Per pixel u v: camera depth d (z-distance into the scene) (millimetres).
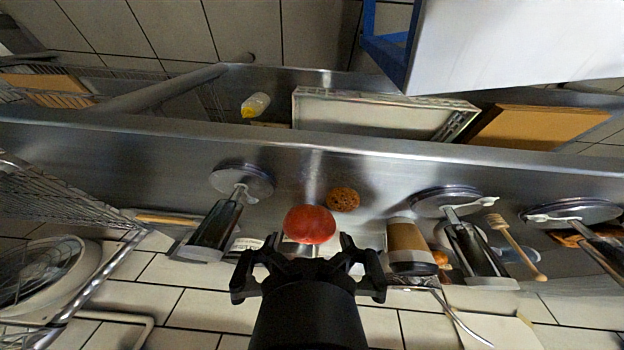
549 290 511
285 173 248
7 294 442
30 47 871
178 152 230
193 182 289
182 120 228
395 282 320
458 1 147
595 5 143
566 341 500
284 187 278
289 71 643
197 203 356
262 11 718
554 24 154
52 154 257
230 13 731
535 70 182
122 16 770
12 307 425
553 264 395
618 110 658
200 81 525
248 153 220
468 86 200
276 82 679
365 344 110
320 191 279
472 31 162
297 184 268
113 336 452
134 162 257
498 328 507
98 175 297
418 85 204
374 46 398
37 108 229
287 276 170
